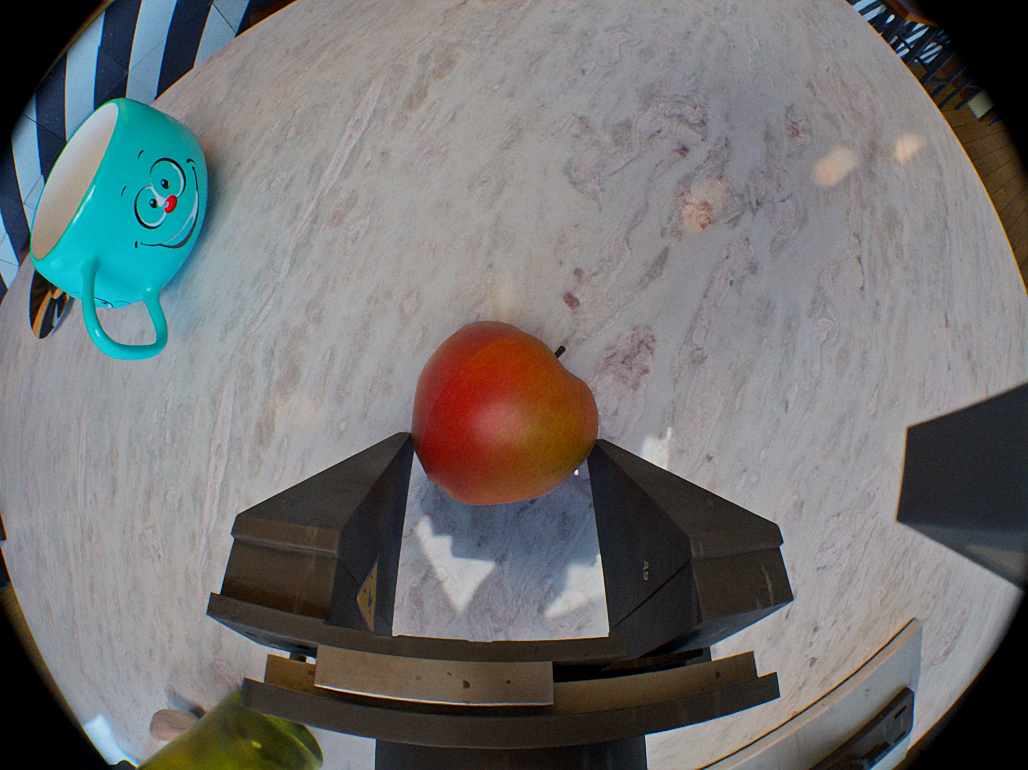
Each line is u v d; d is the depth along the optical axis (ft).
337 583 0.242
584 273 0.667
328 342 0.682
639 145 0.682
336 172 0.713
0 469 0.756
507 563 0.635
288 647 0.231
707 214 0.663
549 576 0.629
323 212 0.706
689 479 0.629
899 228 0.636
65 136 1.230
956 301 0.610
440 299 0.676
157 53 1.303
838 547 0.596
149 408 0.700
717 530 0.273
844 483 0.606
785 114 0.673
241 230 0.717
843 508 0.602
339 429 0.669
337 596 0.239
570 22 0.720
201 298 0.711
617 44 0.708
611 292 0.661
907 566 0.572
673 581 0.282
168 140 0.489
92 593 0.678
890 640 0.555
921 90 0.661
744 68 0.689
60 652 0.672
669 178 0.673
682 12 0.712
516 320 0.666
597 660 0.213
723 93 0.684
